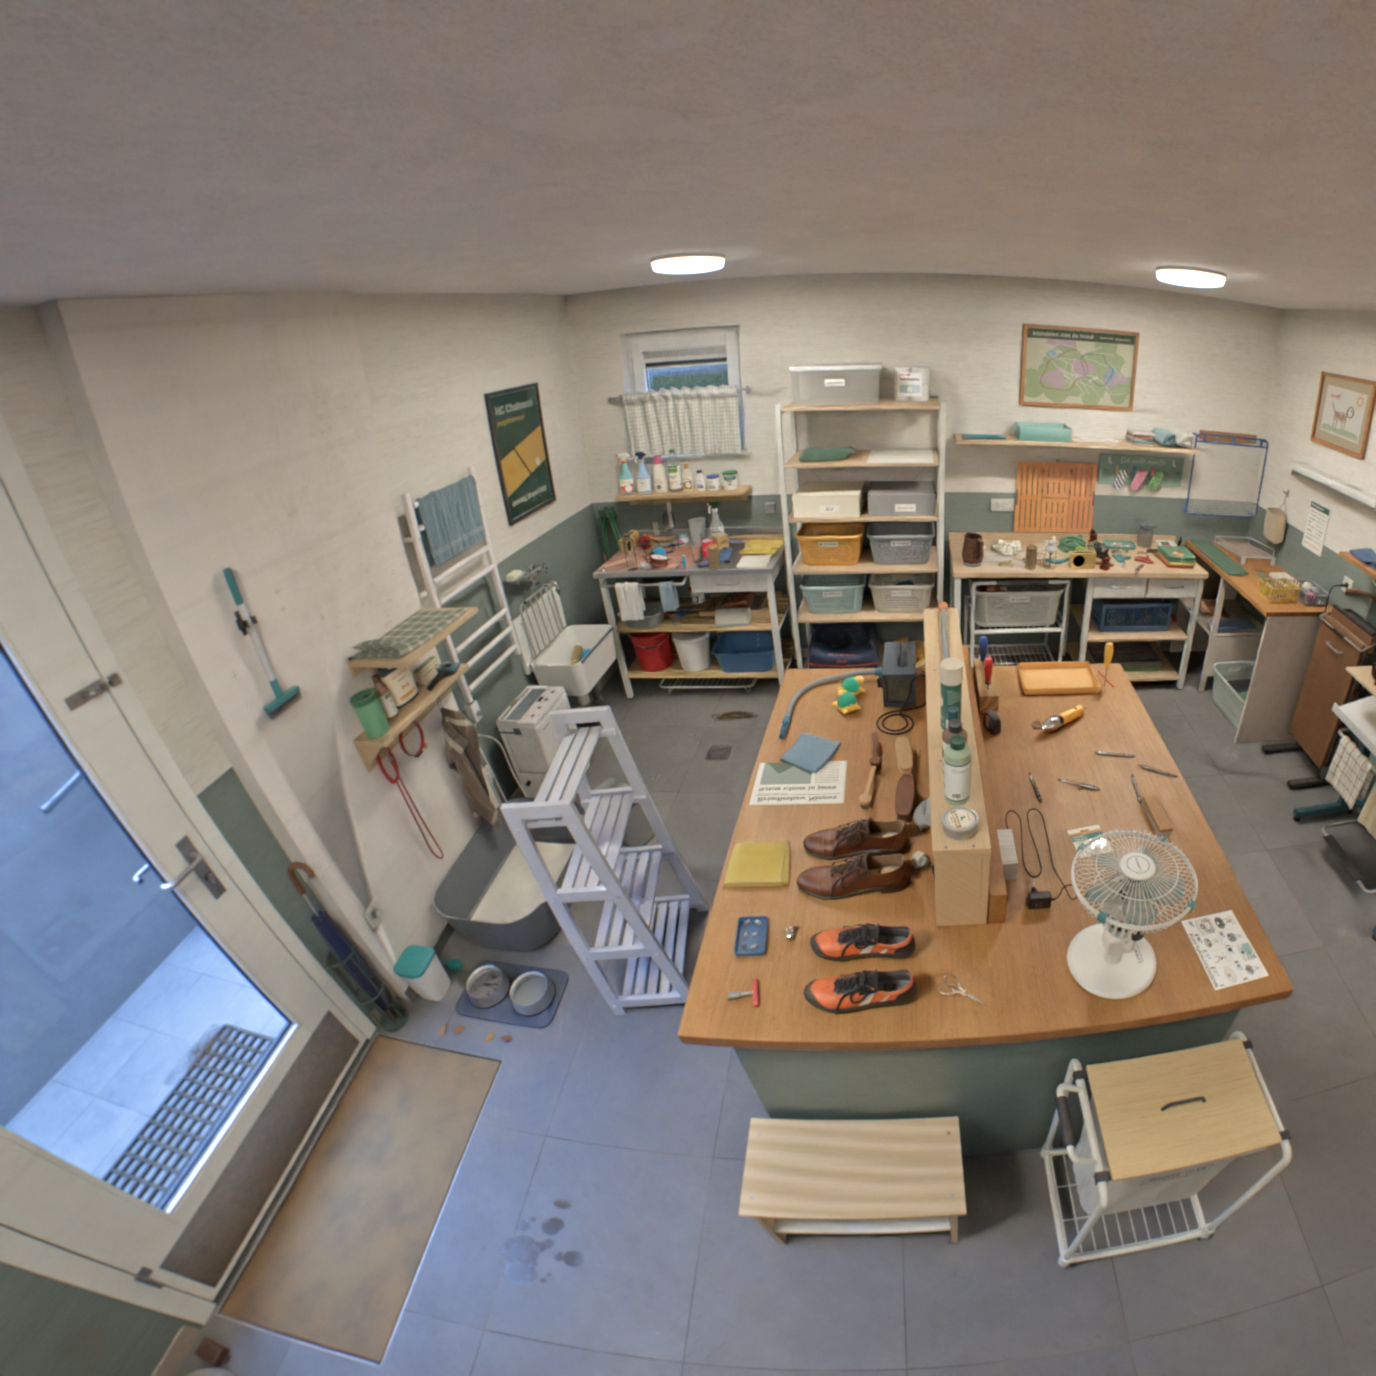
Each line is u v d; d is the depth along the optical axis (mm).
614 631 3543
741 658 3762
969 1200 1470
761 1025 1147
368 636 1741
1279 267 1994
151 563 900
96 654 793
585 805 1993
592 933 2192
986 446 3879
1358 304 2638
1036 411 3810
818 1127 1342
